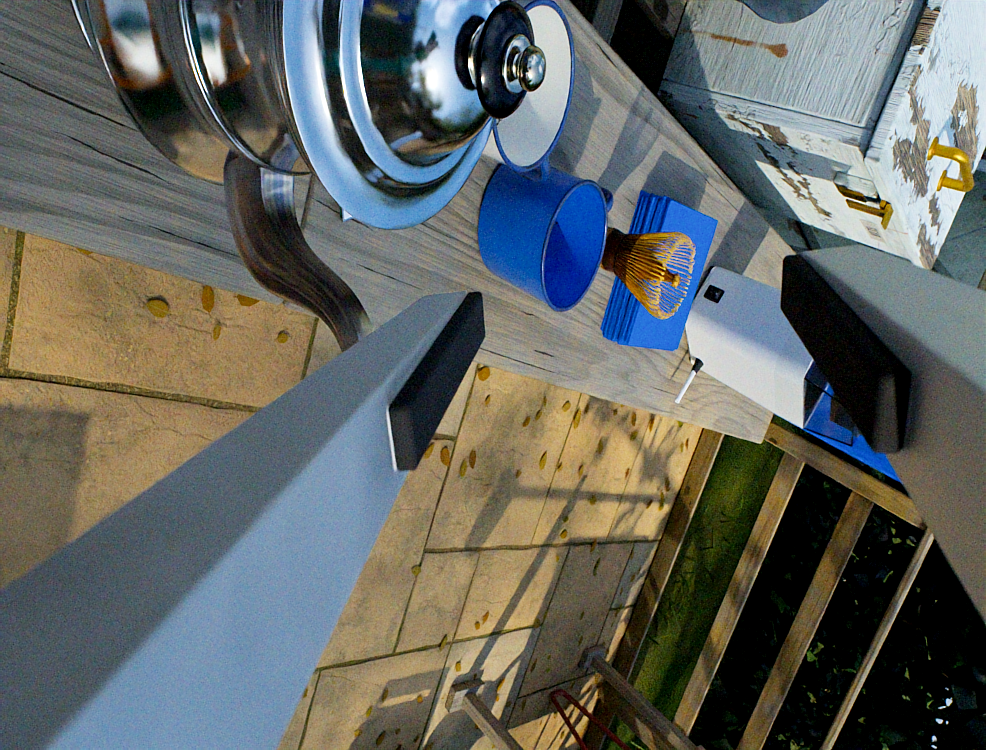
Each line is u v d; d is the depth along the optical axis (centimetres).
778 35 83.4
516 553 248.8
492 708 280.8
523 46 19.4
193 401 139.1
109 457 130.8
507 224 53.6
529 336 66.7
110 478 132.5
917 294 5.2
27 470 121.3
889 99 74.5
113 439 130.1
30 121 33.3
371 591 199.4
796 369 76.9
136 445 133.7
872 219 99.7
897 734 405.1
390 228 24.9
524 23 19.4
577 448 251.8
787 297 7.0
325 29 20.1
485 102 19.7
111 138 35.9
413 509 199.1
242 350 142.1
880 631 268.7
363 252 49.6
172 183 38.8
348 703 211.4
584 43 57.4
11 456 118.6
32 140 33.6
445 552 218.7
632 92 64.1
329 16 19.9
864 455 116.1
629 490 295.6
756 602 527.3
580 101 59.6
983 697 396.8
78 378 122.1
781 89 83.1
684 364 92.6
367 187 23.4
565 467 250.9
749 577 309.6
